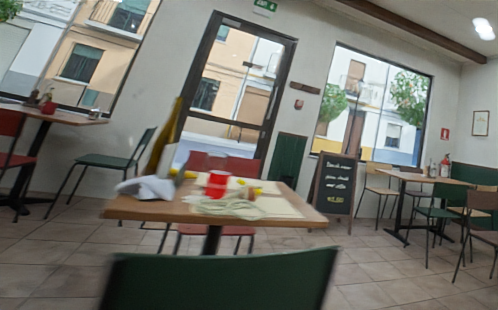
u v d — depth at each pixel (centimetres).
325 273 63.6
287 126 351.5
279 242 242.0
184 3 309.5
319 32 399.3
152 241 187.9
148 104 274.2
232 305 49.4
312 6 400.2
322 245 256.0
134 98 268.1
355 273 211.5
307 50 384.7
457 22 390.9
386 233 329.9
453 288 211.9
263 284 53.3
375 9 379.8
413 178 318.8
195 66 305.3
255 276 52.3
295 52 374.8
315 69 386.3
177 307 44.1
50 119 180.3
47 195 211.7
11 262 124.6
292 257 57.3
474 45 457.7
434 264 256.4
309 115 369.9
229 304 49.1
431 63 508.0
